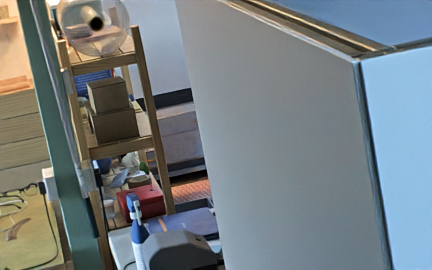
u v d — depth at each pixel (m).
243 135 1.674
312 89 1.160
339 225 1.171
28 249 4.287
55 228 4.494
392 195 1.008
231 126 1.774
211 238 3.933
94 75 5.239
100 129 4.364
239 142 1.727
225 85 1.744
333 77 1.063
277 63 1.310
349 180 1.087
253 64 1.466
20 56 8.280
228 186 1.960
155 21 6.084
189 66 2.144
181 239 3.510
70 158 4.163
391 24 2.228
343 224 1.152
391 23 2.228
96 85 4.395
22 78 8.188
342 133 1.075
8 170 5.474
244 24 1.468
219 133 1.929
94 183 4.171
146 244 3.571
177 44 6.126
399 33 2.234
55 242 4.254
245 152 1.690
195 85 2.115
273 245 1.617
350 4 2.208
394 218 1.013
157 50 6.112
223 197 2.060
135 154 5.299
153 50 6.109
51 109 4.120
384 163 1.002
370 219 1.039
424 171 1.009
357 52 1.029
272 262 1.659
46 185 4.142
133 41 4.279
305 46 1.150
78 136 4.306
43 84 4.100
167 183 4.396
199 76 2.030
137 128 4.385
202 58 1.939
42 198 4.983
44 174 4.187
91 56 4.370
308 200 1.302
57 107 4.123
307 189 1.294
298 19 1.304
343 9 2.208
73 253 4.227
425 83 0.995
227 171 1.932
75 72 4.268
